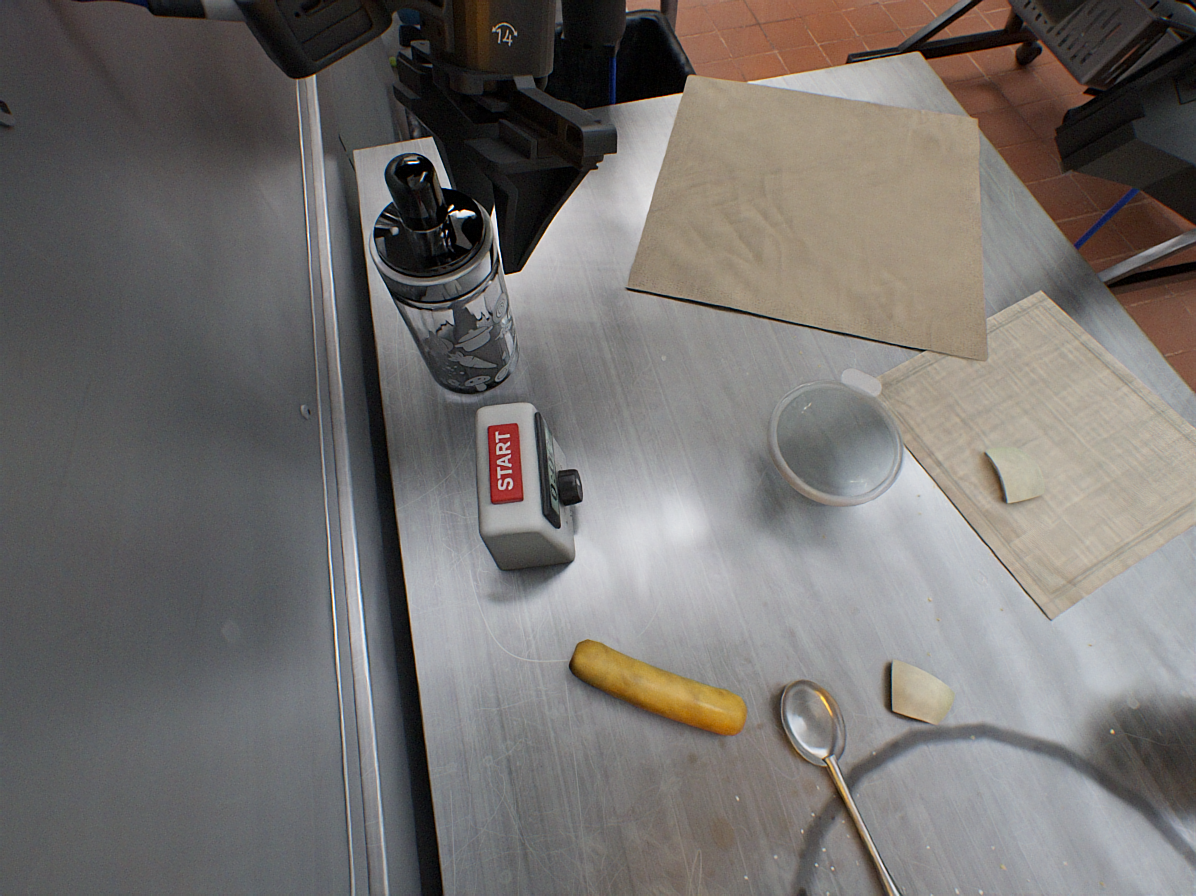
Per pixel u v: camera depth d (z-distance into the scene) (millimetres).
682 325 422
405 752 306
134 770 144
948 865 288
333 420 342
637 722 313
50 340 150
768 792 299
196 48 284
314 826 219
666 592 342
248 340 261
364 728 274
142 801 145
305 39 210
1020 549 353
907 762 306
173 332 204
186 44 274
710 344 415
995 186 485
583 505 364
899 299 432
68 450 147
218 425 218
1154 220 1663
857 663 326
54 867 121
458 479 371
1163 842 294
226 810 173
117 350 173
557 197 297
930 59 1968
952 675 324
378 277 439
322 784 232
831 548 354
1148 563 352
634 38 1079
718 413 392
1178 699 321
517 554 316
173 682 163
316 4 208
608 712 315
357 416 367
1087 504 366
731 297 430
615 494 367
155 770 150
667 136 507
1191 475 375
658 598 341
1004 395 399
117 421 166
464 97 272
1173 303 1540
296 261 349
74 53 192
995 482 372
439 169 488
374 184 481
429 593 341
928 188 481
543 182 295
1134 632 335
